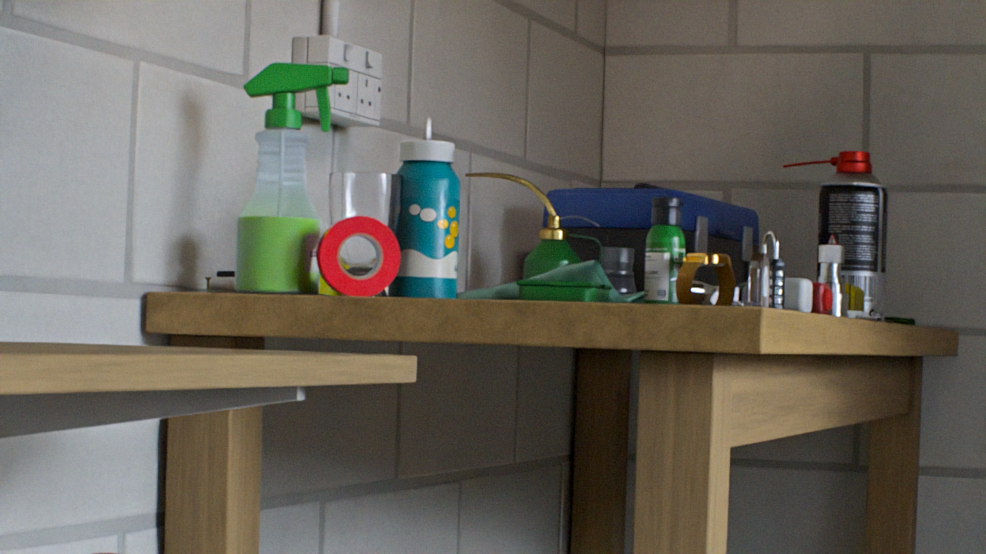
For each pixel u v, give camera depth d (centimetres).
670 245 206.3
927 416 307.5
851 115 311.6
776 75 315.7
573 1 309.5
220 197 200.9
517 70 285.7
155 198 188.3
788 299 201.8
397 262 185.3
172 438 189.7
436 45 255.5
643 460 173.9
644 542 173.9
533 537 299.7
